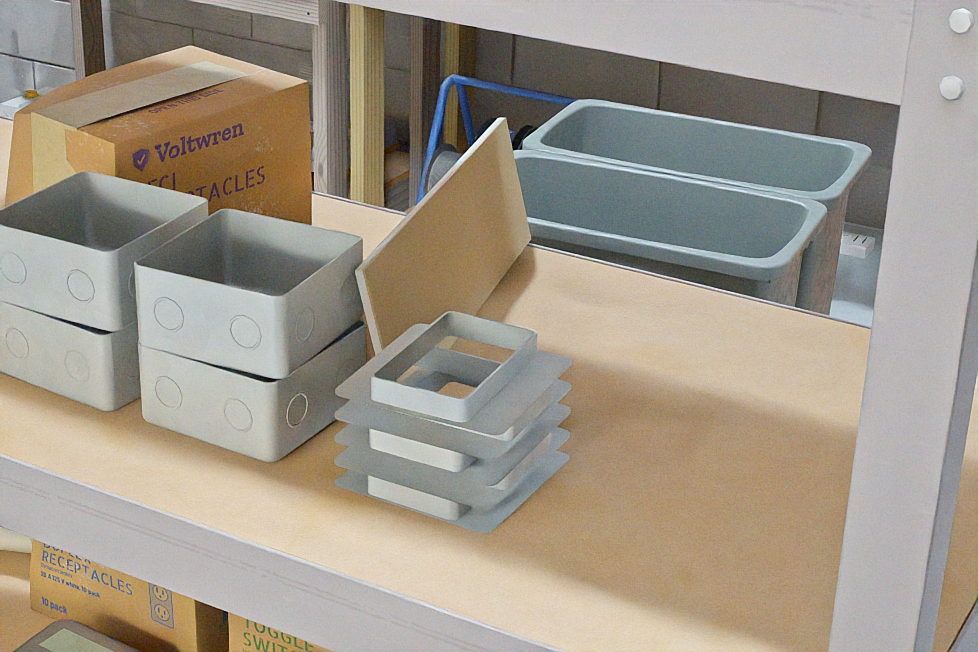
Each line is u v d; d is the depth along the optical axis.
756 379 1.167
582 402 1.131
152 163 1.220
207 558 0.992
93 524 1.029
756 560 0.971
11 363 1.133
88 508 1.026
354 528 0.989
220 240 1.126
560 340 1.211
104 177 1.168
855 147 2.844
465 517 1.000
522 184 2.783
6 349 1.130
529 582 0.946
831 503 1.028
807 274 2.728
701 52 0.732
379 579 0.944
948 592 0.949
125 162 1.200
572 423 1.106
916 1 0.677
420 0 0.789
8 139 1.537
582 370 1.172
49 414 1.097
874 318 0.734
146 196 1.157
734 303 1.274
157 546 1.008
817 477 1.054
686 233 2.721
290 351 1.025
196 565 0.998
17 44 5.357
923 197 0.704
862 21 0.693
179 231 1.110
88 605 1.522
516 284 1.293
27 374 1.127
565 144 2.963
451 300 1.200
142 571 1.023
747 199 2.656
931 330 0.723
